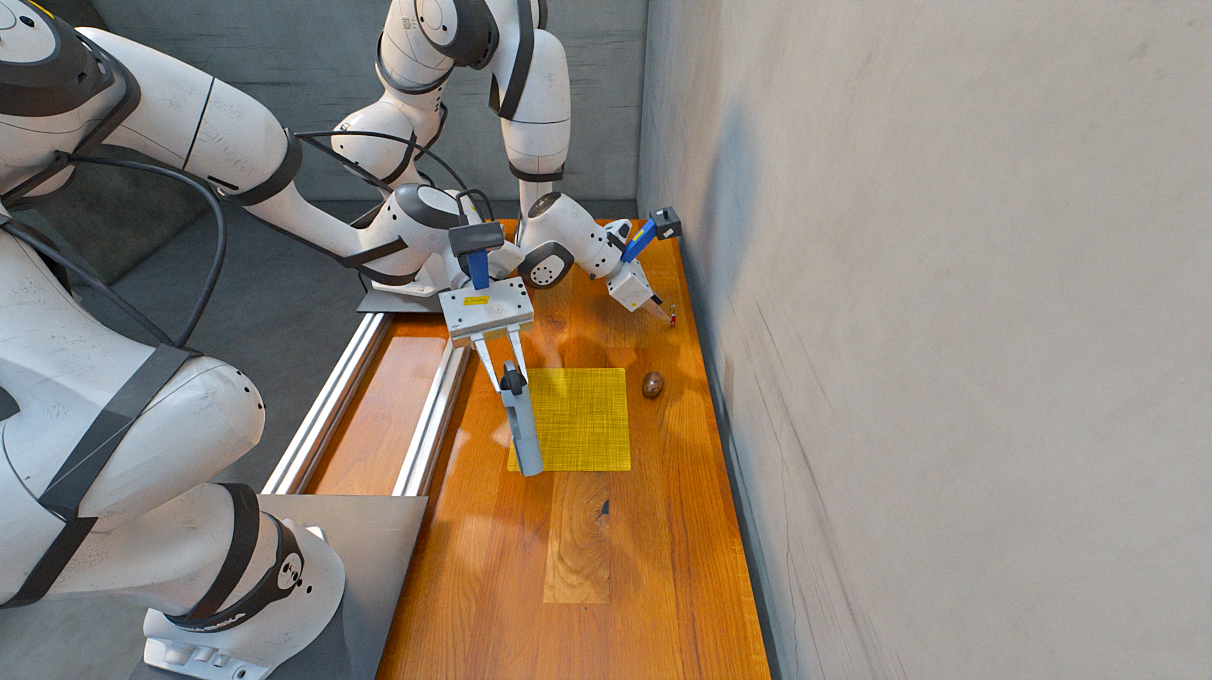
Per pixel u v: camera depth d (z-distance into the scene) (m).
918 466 0.354
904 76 0.370
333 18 2.403
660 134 1.877
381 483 0.744
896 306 0.380
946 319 0.325
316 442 0.763
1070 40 0.240
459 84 2.625
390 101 0.820
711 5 1.015
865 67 0.425
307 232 0.618
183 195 2.885
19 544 0.297
